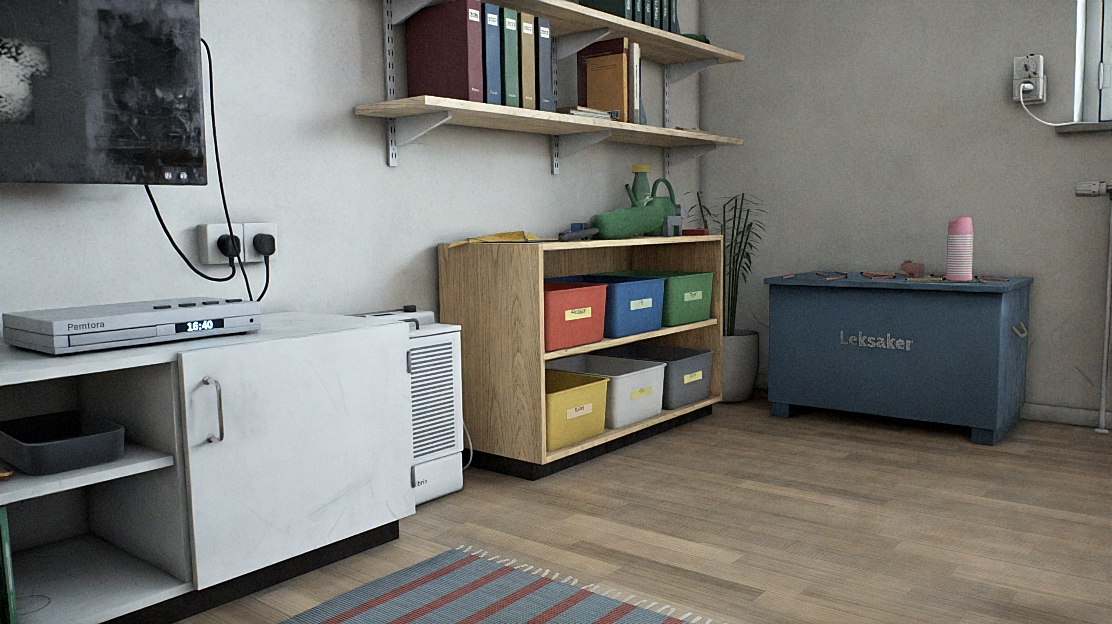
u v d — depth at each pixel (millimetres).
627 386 2439
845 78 2999
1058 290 2640
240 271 1875
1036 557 1622
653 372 2541
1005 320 2404
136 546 1499
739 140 3086
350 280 2108
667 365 2629
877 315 2581
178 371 1364
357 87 2092
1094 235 2564
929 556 1642
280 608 1466
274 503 1493
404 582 1558
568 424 2240
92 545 1559
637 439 2538
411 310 2073
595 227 2333
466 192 2402
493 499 2035
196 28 1609
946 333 2459
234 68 1836
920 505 1934
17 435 1424
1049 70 2598
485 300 2214
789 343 2769
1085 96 2695
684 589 1521
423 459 1996
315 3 1984
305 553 1611
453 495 2069
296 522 1531
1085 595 1452
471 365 2268
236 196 1858
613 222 2340
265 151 1906
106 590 1364
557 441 2211
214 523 1406
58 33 1420
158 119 1563
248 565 1459
